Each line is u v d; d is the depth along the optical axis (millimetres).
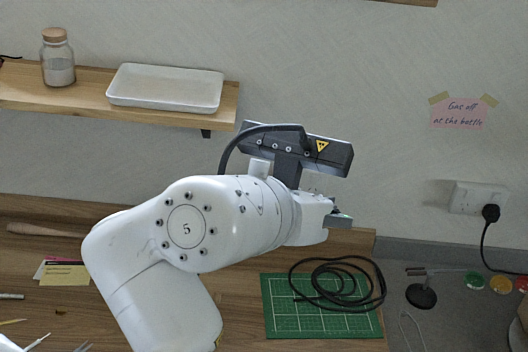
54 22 1072
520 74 1104
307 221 552
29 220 1329
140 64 1098
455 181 1255
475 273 1350
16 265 1213
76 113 997
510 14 1037
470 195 1239
